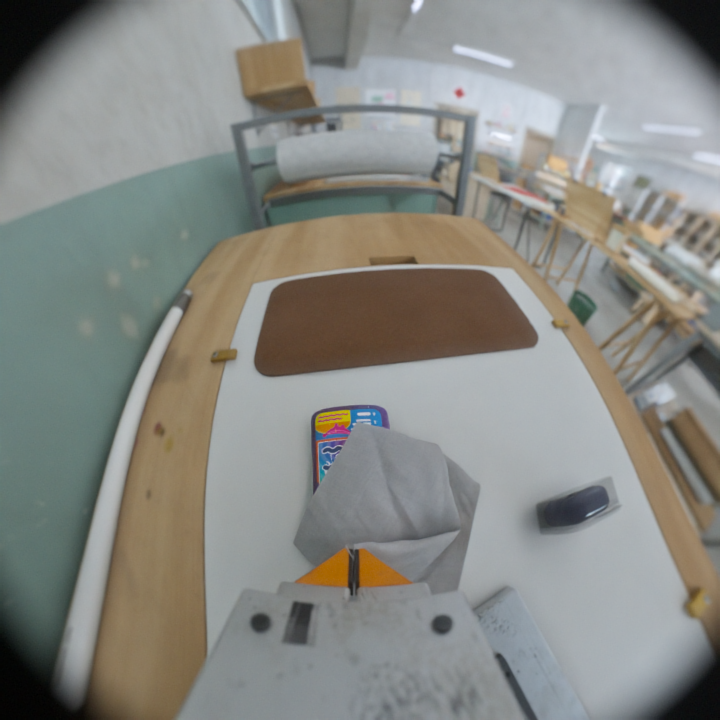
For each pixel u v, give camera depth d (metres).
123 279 0.218
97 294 0.172
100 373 0.180
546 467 0.172
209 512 0.153
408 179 0.896
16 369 0.078
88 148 0.107
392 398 0.226
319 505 0.144
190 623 0.086
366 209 0.978
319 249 0.412
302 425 0.211
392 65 2.151
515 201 3.399
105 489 0.124
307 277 0.347
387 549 0.102
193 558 0.123
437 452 0.167
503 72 1.908
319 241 0.436
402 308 0.297
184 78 0.204
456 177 2.383
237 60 0.342
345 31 1.295
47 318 0.107
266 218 0.930
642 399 0.767
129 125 0.147
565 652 0.065
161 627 0.077
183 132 0.263
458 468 0.178
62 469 0.107
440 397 0.225
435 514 0.143
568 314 0.307
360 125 3.191
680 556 0.077
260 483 0.176
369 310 0.295
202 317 0.311
